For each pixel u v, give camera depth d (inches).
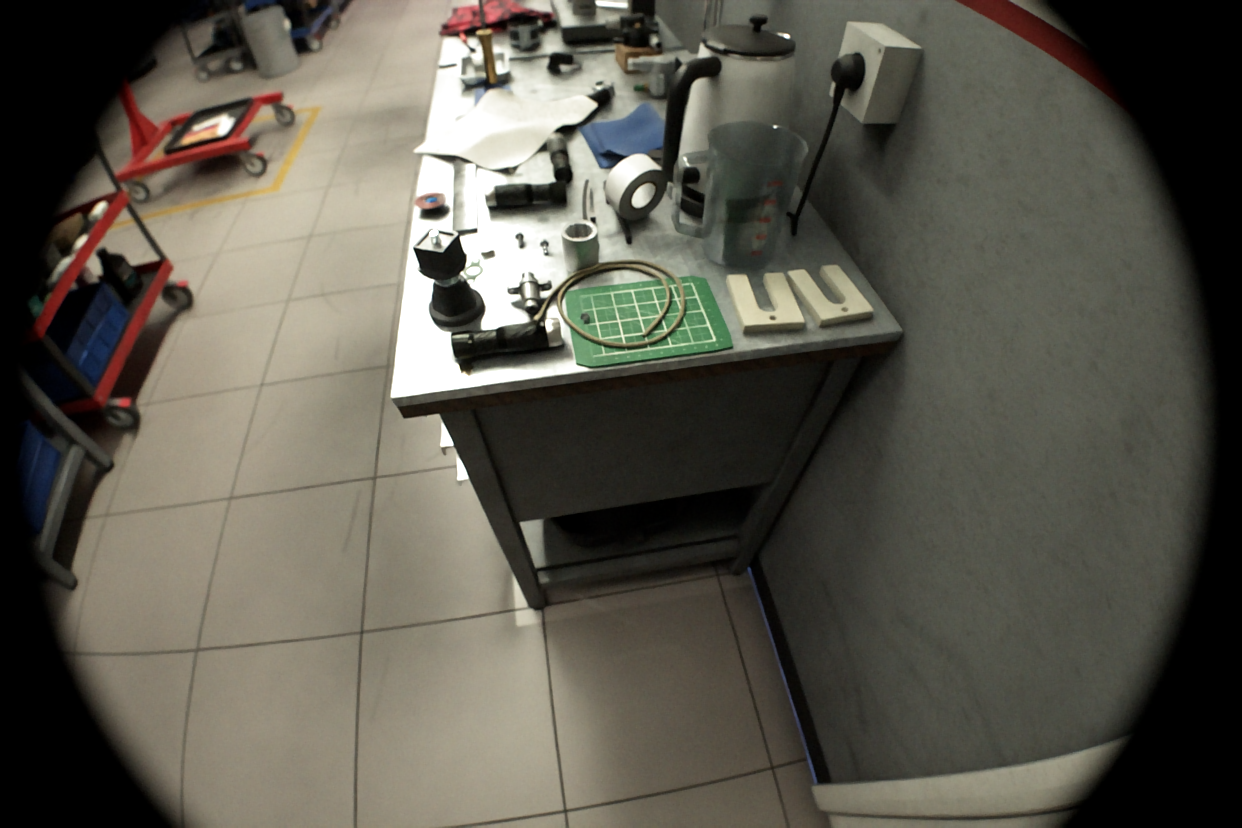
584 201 29.34
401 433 62.77
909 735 27.09
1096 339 14.39
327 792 40.34
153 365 70.24
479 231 28.43
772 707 44.88
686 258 26.88
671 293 25.06
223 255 85.99
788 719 44.24
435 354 22.87
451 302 23.24
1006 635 19.55
